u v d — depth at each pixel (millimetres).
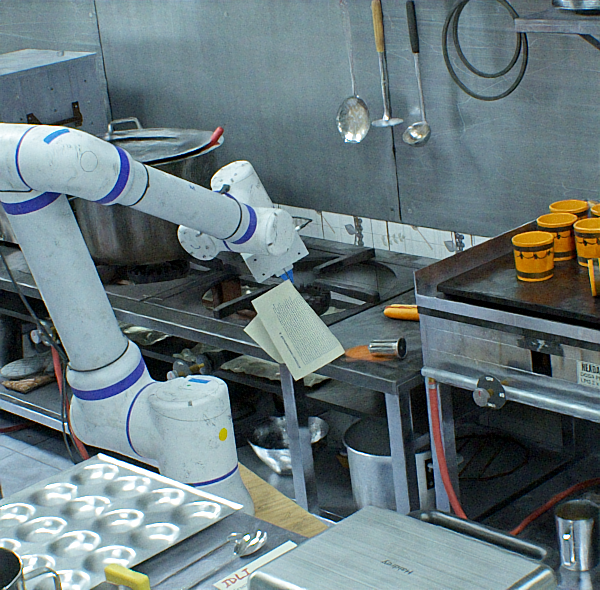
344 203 4271
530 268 3114
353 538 1758
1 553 1686
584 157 3595
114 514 2255
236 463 2918
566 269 3181
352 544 1744
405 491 3304
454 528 1824
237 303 3777
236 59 4429
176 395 2859
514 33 3638
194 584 2034
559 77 3578
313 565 1706
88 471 2425
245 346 3566
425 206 4036
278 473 3844
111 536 2178
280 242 3048
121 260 4171
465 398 3487
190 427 2823
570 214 3268
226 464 2879
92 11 4889
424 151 3978
